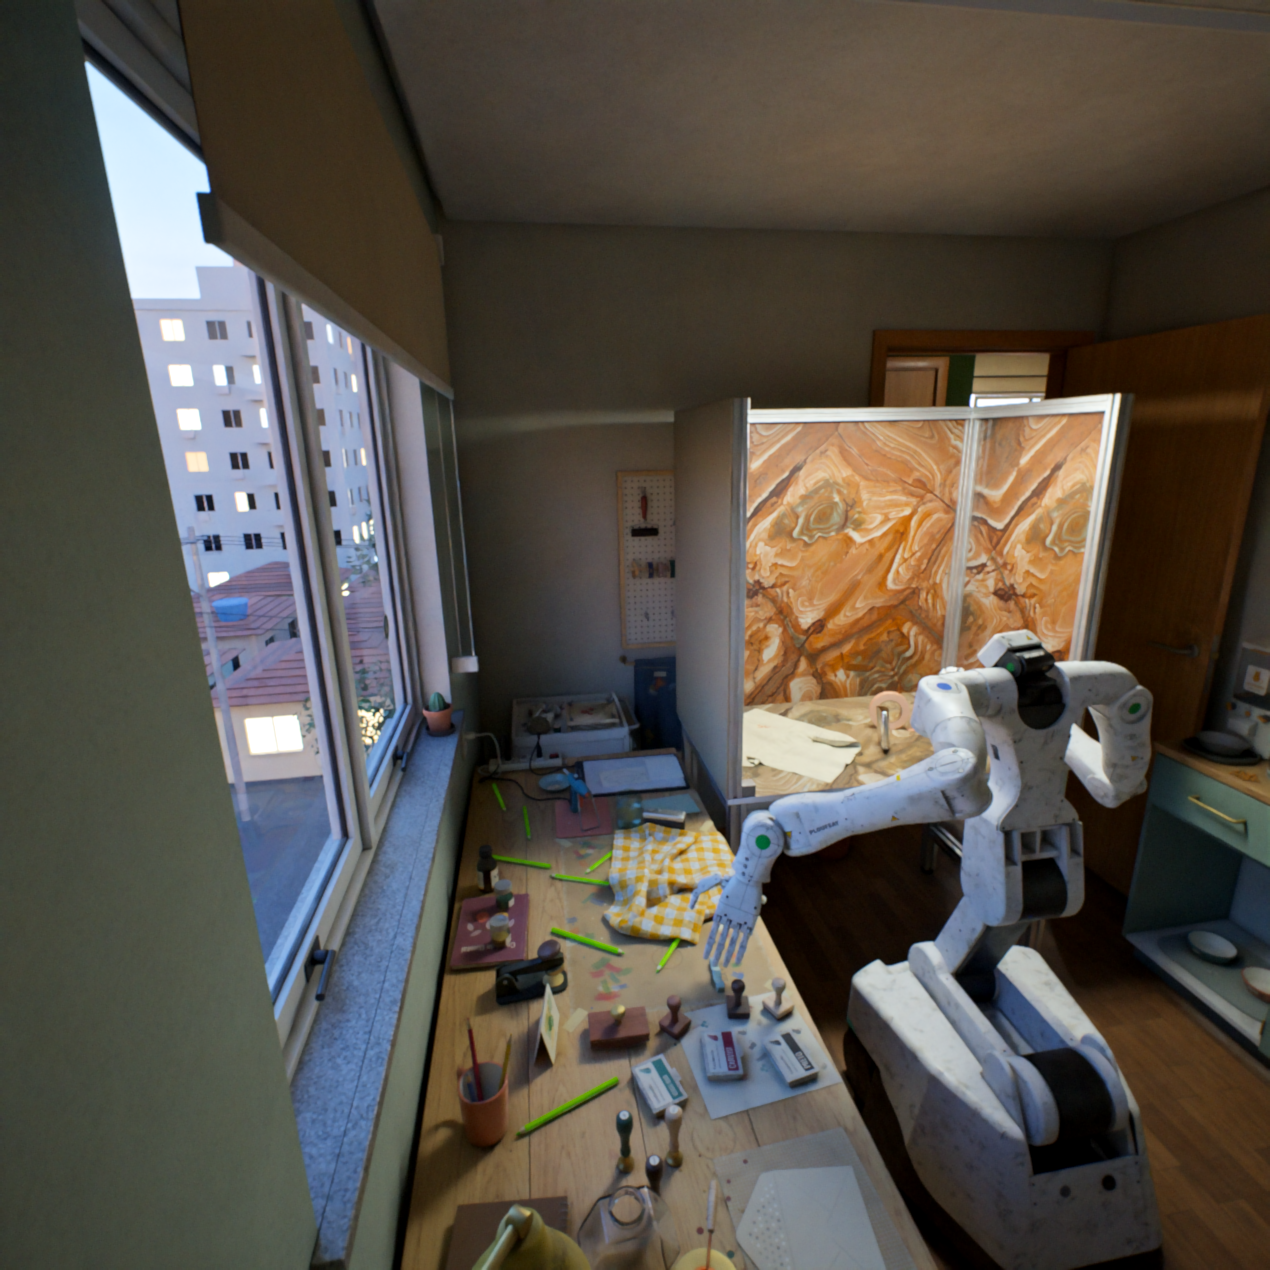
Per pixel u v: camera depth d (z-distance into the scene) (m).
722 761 1.934
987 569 2.432
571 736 2.362
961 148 1.812
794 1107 1.074
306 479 1.041
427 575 1.773
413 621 1.797
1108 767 1.594
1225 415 2.190
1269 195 2.169
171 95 0.692
